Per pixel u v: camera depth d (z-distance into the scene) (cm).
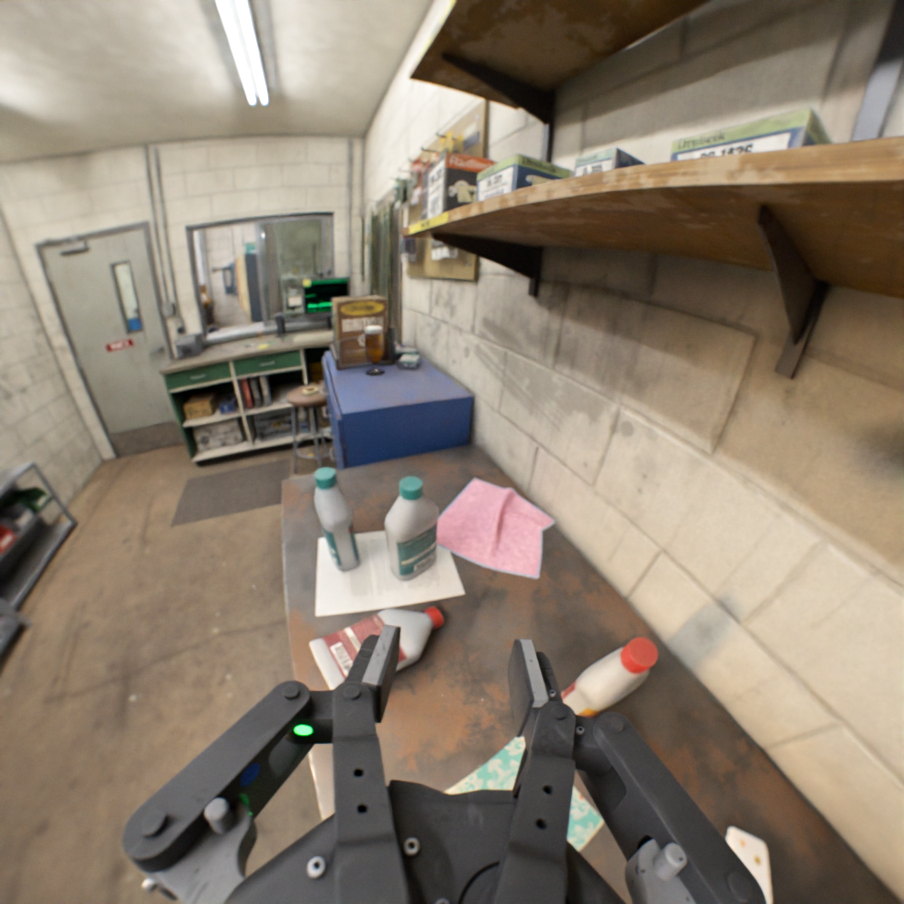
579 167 24.3
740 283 29.2
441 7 60.3
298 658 45.4
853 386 19.9
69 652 84.8
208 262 468.4
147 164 131.2
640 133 32.6
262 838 55.1
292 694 7.3
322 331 257.1
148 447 242.5
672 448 46.0
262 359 208.3
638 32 22.7
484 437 108.1
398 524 53.7
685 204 15.5
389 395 104.1
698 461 41.7
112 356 188.9
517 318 78.1
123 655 93.5
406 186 112.8
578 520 71.4
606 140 38.3
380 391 107.0
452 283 106.9
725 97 20.5
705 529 41.4
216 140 145.8
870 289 15.1
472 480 92.6
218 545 163.2
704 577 41.7
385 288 163.1
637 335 47.8
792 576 28.2
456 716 39.8
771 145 10.9
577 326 60.4
